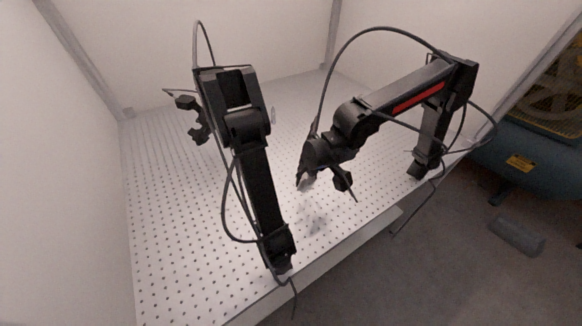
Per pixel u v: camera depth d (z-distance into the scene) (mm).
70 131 508
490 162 1580
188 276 495
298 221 605
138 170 731
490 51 745
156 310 447
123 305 413
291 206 640
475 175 1937
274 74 1275
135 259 520
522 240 1490
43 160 374
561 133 1268
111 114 898
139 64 885
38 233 299
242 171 357
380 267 1339
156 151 803
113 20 763
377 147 851
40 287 268
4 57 393
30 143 361
